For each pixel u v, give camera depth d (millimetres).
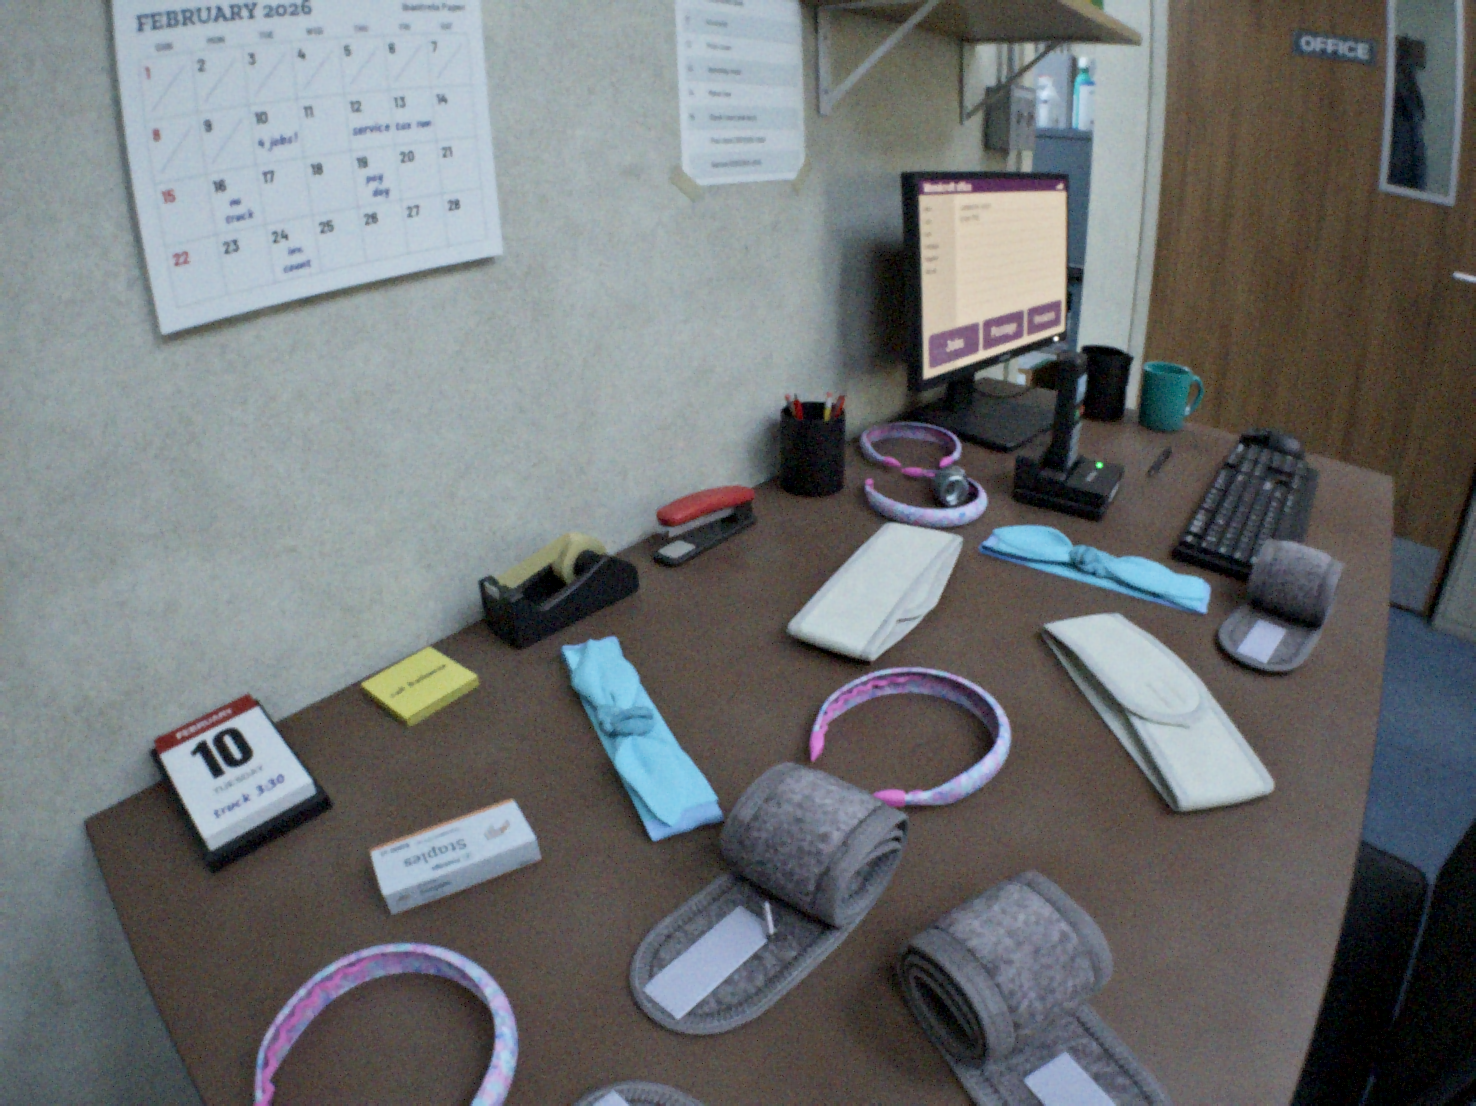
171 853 513
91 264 452
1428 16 1690
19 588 469
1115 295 2364
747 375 1003
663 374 897
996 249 1122
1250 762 539
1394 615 1984
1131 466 1096
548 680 707
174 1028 386
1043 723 624
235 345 551
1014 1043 347
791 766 507
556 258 747
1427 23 1704
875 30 990
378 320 635
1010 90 1220
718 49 806
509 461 778
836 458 1015
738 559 892
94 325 467
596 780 593
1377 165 1647
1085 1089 346
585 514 872
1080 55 4450
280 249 544
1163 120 2043
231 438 570
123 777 561
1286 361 2032
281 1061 377
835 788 478
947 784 544
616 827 550
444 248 646
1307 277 1903
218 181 492
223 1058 373
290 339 583
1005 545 876
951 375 1108
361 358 634
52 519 479
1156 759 555
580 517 868
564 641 761
